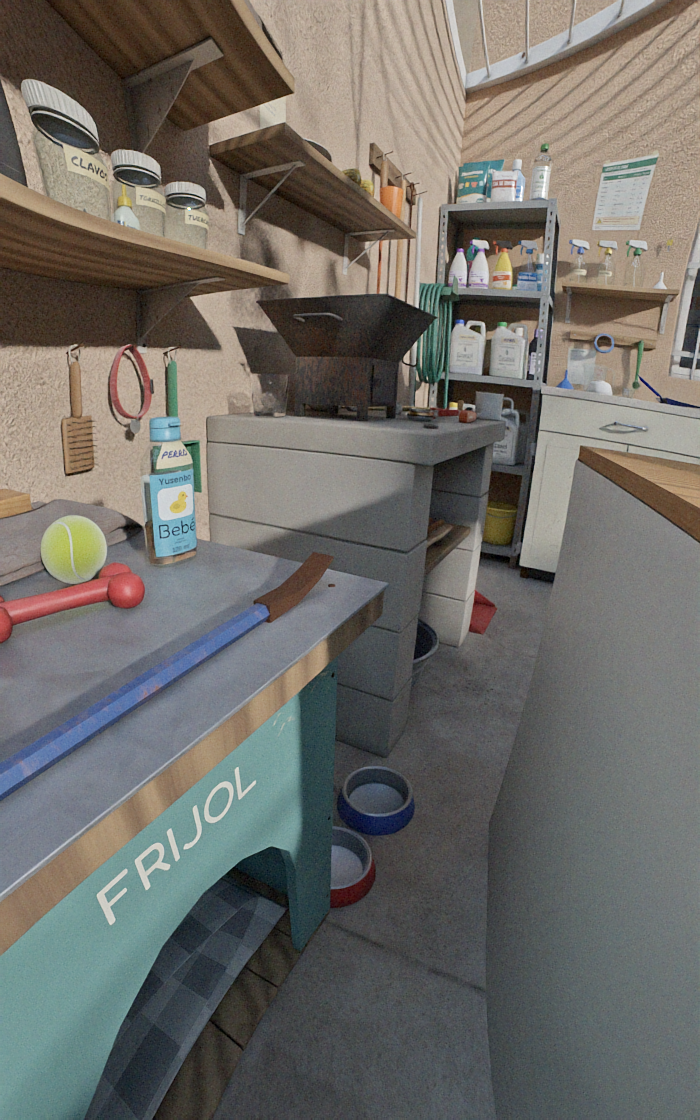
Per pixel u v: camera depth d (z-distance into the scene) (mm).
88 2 587
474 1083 530
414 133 1606
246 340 1121
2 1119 233
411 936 712
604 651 461
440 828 950
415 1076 532
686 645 290
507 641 1725
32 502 732
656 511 371
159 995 540
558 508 2083
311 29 1024
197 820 340
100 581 383
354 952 682
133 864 280
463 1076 534
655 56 1711
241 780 389
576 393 1886
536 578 2318
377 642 1048
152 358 888
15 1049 225
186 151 800
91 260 570
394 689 1074
